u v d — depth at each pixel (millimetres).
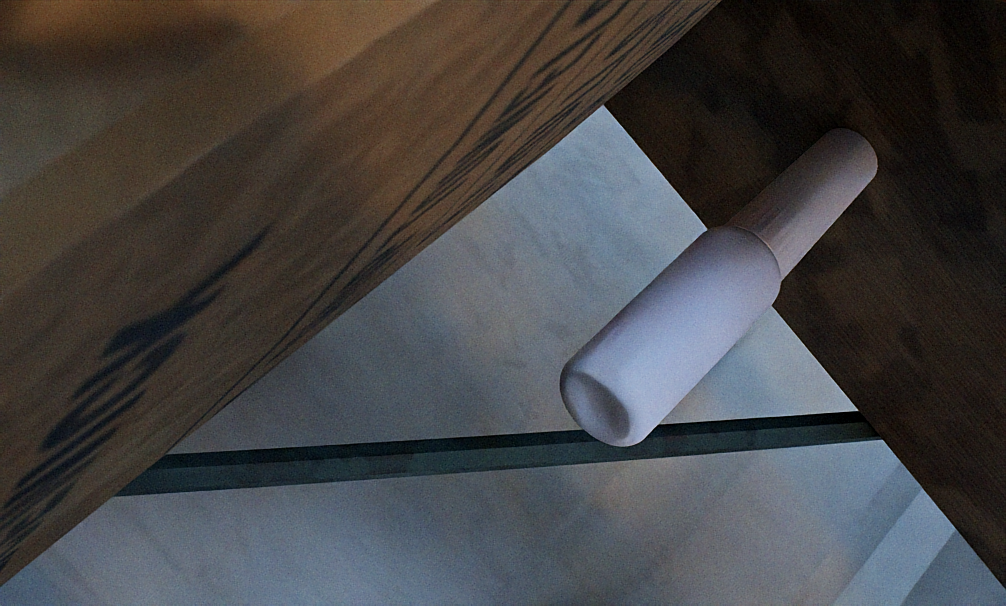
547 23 127
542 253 659
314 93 87
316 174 107
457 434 614
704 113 375
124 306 96
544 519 615
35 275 75
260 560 565
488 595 594
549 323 654
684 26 231
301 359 594
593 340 303
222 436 569
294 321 179
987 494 385
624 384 294
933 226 350
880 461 700
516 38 122
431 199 173
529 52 133
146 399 145
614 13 151
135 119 76
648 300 308
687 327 304
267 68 82
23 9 75
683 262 316
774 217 327
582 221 675
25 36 75
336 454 334
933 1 317
